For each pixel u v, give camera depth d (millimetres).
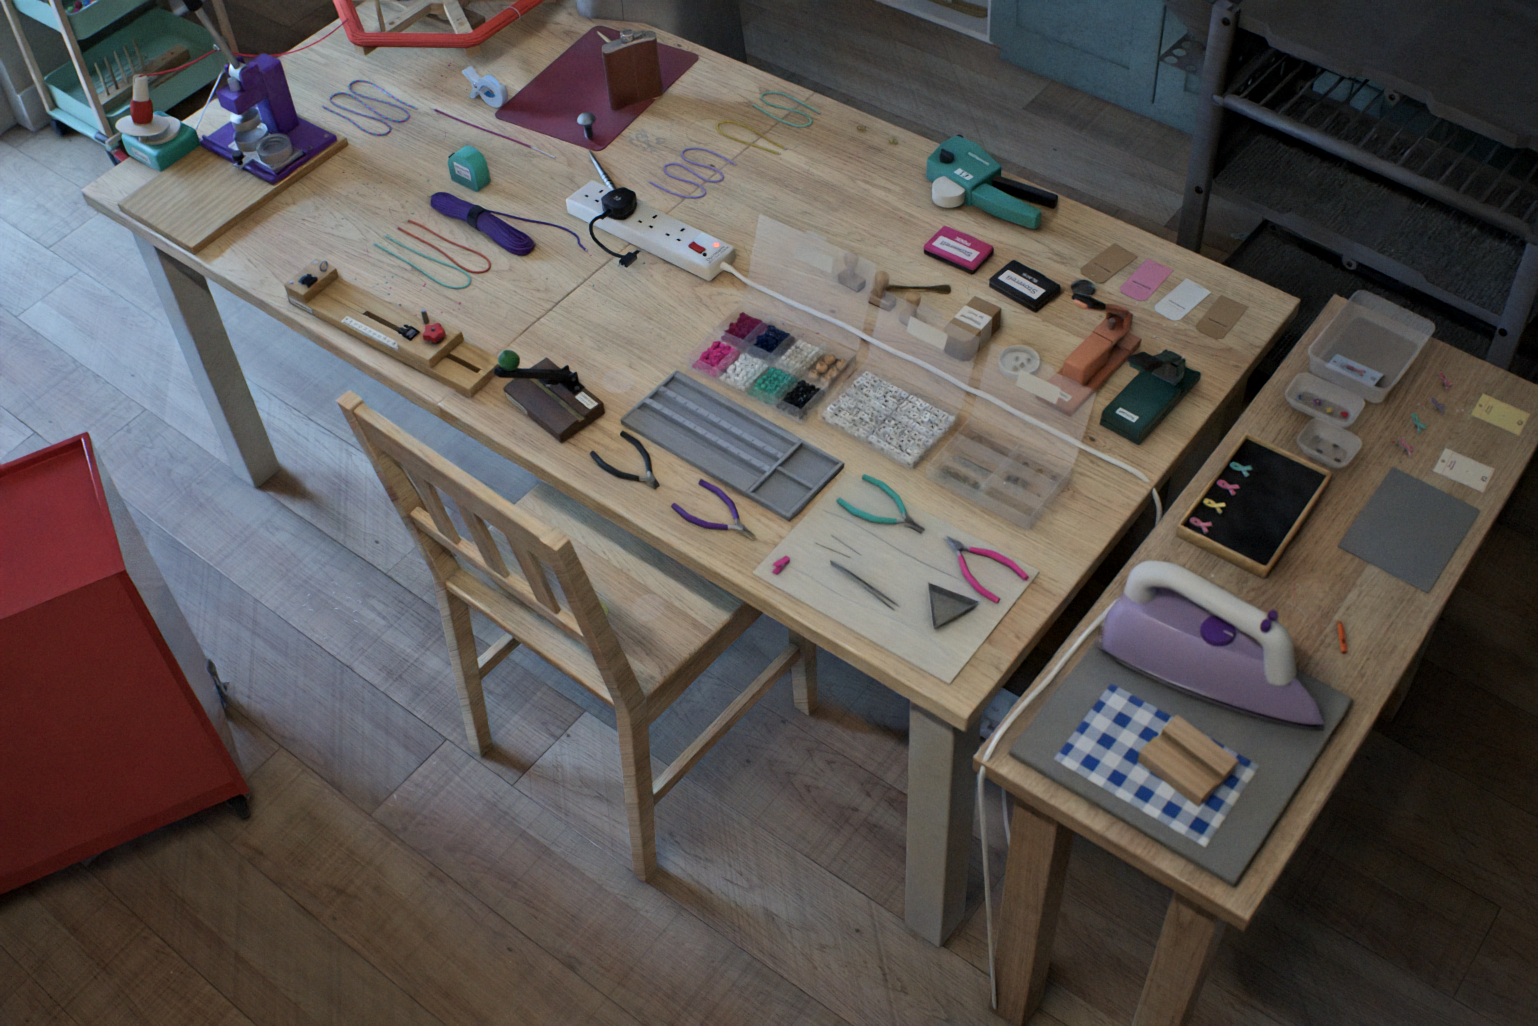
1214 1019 2461
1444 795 2689
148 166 2748
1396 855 2623
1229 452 2209
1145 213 3685
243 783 2680
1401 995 2465
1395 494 2144
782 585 2094
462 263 2533
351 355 2419
